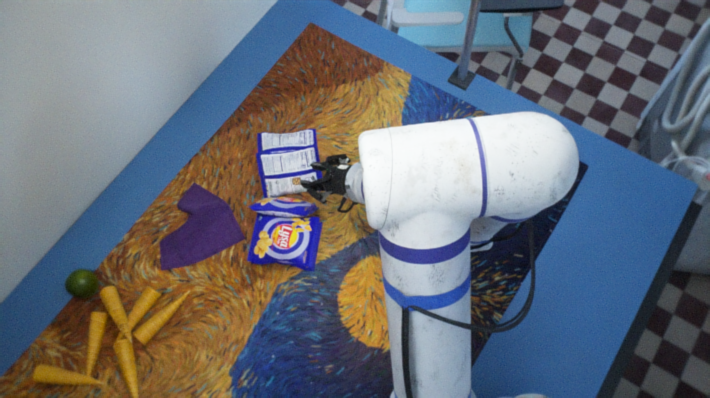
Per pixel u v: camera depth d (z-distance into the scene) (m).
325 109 1.707
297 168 1.557
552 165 0.758
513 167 0.756
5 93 1.210
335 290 1.482
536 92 2.596
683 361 2.100
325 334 1.437
